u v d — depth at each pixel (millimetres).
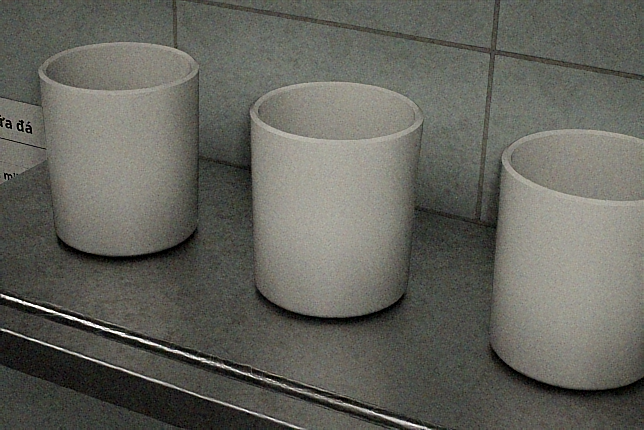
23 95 783
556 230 478
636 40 580
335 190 526
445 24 624
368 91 583
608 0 579
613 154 537
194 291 581
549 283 490
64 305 565
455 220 662
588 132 537
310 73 674
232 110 709
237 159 721
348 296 552
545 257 486
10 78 783
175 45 710
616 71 591
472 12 614
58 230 620
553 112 615
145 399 517
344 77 665
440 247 631
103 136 576
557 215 475
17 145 802
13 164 811
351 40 654
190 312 562
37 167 713
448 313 568
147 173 589
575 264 481
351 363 526
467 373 521
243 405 494
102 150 579
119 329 517
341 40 657
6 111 795
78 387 535
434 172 661
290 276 552
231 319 558
